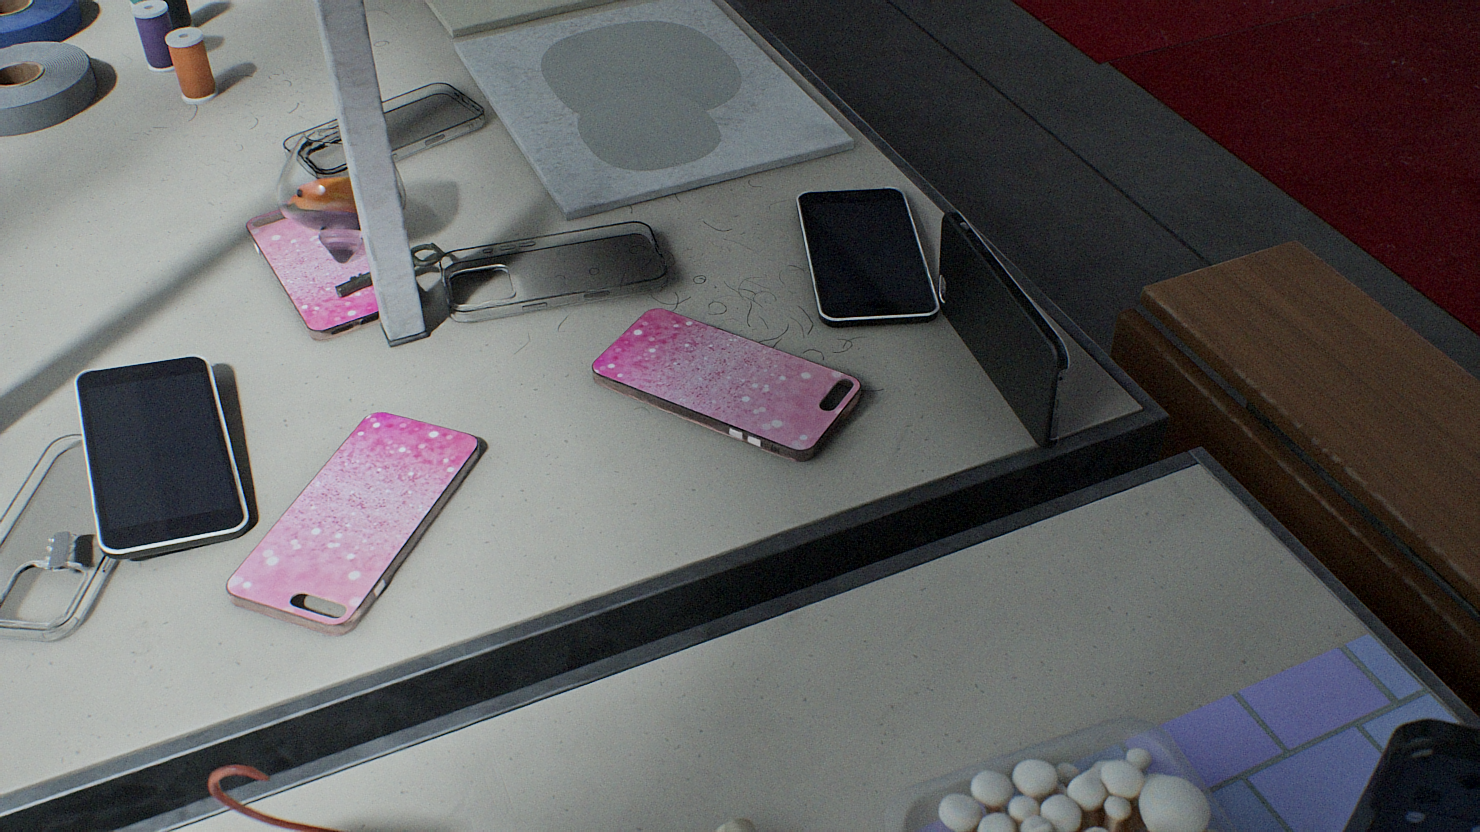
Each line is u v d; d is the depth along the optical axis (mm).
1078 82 2745
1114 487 836
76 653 746
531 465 853
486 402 897
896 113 2657
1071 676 731
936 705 718
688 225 1044
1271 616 760
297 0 1337
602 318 961
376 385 910
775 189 1080
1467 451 1046
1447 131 2602
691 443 867
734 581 800
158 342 946
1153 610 764
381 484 828
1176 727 705
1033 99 2695
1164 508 822
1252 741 699
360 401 898
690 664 739
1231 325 1161
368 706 735
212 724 713
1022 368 851
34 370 925
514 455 860
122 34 1290
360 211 876
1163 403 1186
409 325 935
